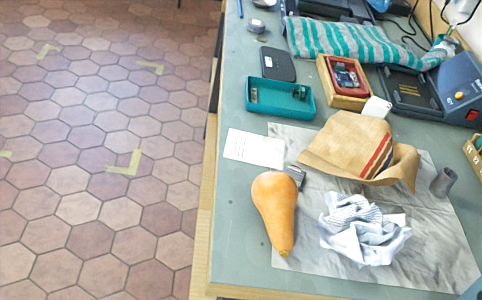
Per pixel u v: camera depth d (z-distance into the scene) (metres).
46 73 2.266
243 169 0.699
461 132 0.916
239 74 0.912
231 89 0.864
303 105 0.869
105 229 1.630
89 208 1.686
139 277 1.513
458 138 0.896
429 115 0.910
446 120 0.914
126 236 1.625
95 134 1.998
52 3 2.831
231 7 1.153
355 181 0.729
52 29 2.595
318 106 0.881
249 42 1.027
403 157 0.745
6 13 2.631
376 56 1.001
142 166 1.907
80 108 2.112
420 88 0.985
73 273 1.475
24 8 2.716
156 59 2.575
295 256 0.591
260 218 0.629
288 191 0.596
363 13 1.216
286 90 0.895
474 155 0.829
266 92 0.878
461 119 0.910
